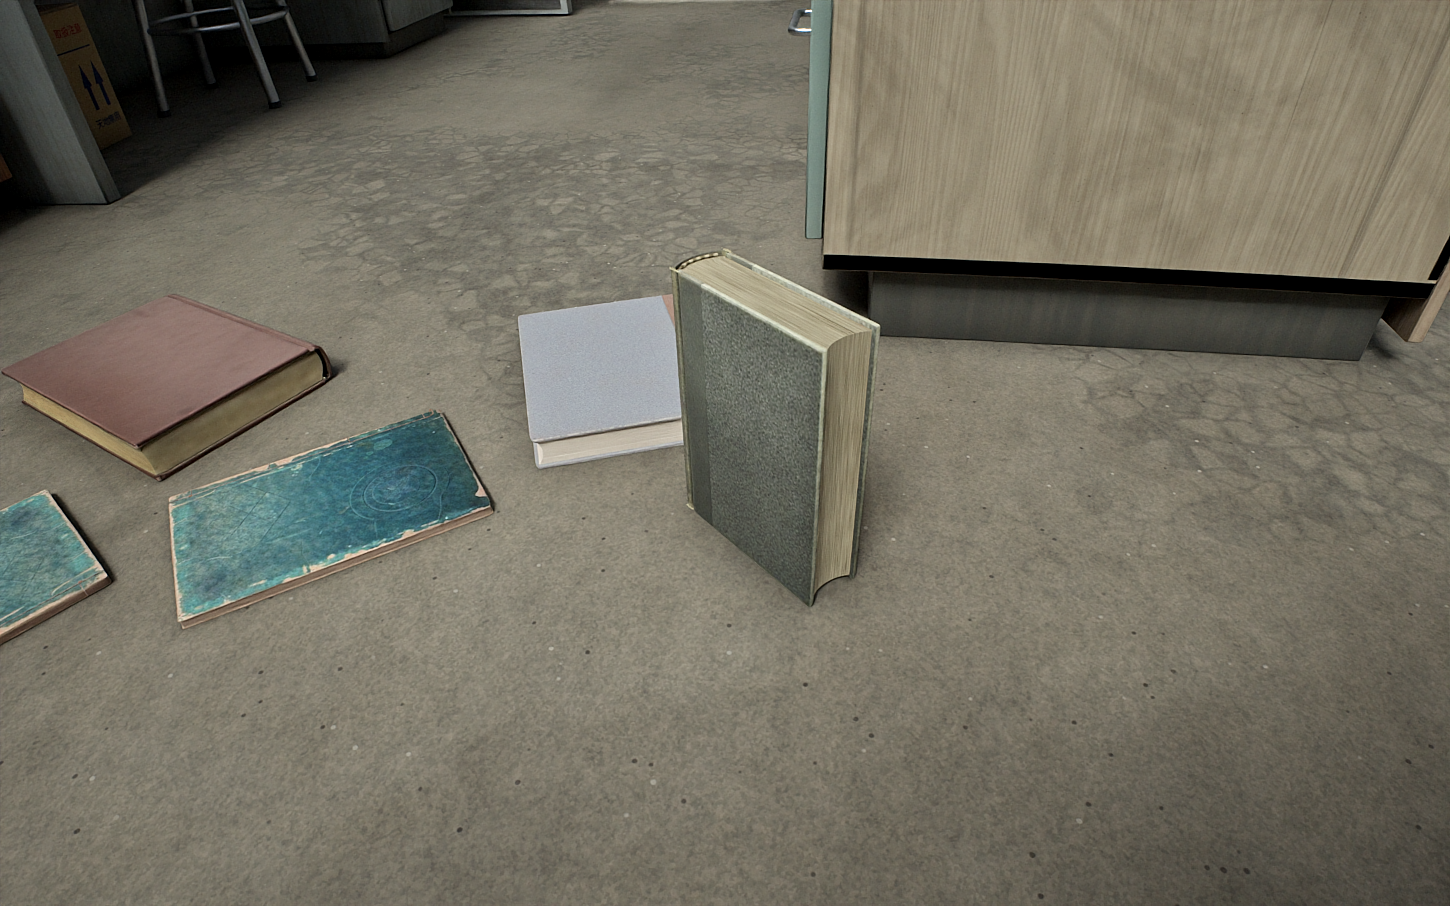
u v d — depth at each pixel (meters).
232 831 0.431
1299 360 0.788
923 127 0.687
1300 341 0.780
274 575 0.573
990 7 0.624
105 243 1.099
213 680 0.511
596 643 0.531
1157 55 0.629
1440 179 0.654
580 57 1.926
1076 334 0.808
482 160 1.322
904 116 0.683
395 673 0.514
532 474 0.671
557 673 0.512
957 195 0.719
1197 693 0.488
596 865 0.415
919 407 0.735
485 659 0.522
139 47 1.865
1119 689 0.493
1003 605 0.549
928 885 0.404
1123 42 0.627
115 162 1.400
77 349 0.778
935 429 0.708
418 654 0.526
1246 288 0.736
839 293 0.915
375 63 1.958
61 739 0.476
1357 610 0.536
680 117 1.490
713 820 0.434
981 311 0.806
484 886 0.407
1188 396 0.742
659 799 0.444
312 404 0.761
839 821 0.432
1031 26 0.629
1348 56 0.609
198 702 0.497
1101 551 0.587
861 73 0.666
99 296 0.964
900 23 0.640
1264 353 0.793
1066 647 0.519
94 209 1.210
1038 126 0.674
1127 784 0.443
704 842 0.424
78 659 0.525
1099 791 0.441
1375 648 0.510
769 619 0.544
